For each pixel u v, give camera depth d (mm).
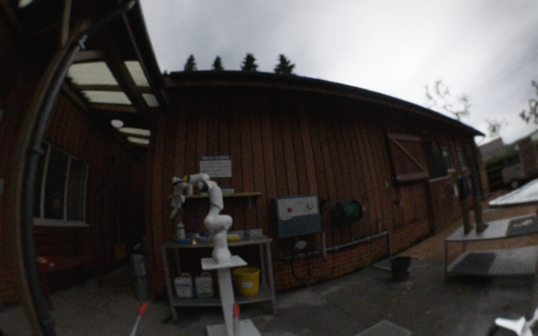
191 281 1636
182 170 2290
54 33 728
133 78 1795
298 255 2308
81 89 1633
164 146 2333
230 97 2735
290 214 2154
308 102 3060
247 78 2274
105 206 2682
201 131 2488
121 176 3542
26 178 357
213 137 2513
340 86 2537
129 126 2787
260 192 2264
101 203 2631
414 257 2322
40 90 436
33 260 293
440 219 3154
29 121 388
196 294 1675
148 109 2218
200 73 2032
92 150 2416
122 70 1367
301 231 2128
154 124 2331
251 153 2582
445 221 3198
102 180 2737
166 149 2301
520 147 2844
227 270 1337
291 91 3100
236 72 2138
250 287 1703
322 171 2771
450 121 3655
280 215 2123
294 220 2148
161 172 2209
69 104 1652
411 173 3098
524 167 2671
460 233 1303
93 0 583
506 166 4193
